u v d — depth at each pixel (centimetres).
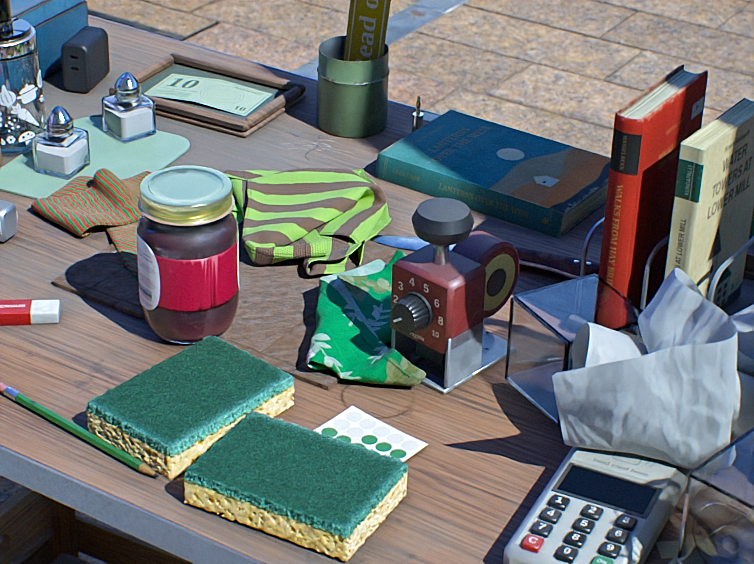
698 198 132.8
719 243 139.4
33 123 169.1
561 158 167.1
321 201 157.3
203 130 176.2
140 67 189.8
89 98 182.3
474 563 117.5
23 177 165.4
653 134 135.1
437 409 133.5
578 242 157.6
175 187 135.8
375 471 121.3
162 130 175.9
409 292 133.5
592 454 124.0
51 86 184.8
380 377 134.7
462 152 167.6
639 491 120.2
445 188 163.6
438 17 408.3
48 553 219.2
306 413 132.6
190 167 138.8
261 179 161.2
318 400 134.2
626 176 134.9
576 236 158.5
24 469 127.1
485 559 117.9
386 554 118.1
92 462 126.4
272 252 149.7
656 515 118.6
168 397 129.1
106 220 156.2
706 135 133.3
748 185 140.6
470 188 162.0
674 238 135.4
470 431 131.1
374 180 167.4
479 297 133.9
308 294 147.3
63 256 152.8
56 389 134.5
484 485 125.2
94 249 154.0
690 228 134.2
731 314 144.8
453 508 122.7
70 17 187.2
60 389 134.5
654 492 120.2
